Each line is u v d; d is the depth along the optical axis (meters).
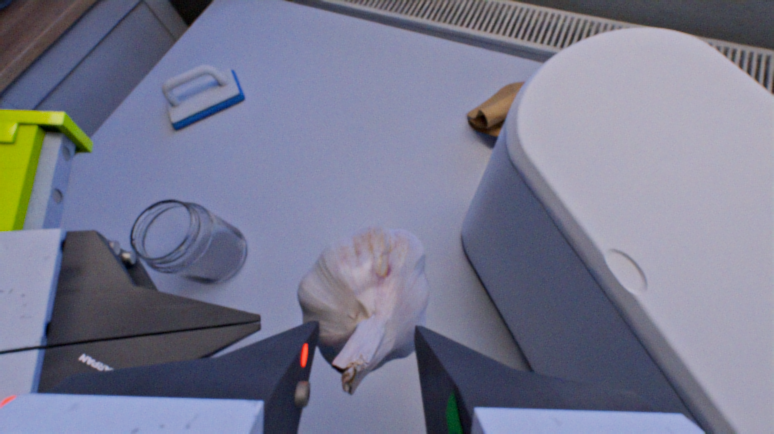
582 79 0.178
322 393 0.339
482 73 0.473
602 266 0.157
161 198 0.454
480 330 0.345
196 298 0.393
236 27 0.572
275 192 0.437
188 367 0.064
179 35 0.901
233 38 0.562
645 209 0.153
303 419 0.332
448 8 0.603
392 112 0.465
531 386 0.065
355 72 0.501
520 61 0.473
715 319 0.135
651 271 0.147
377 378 0.339
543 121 0.181
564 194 0.168
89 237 0.110
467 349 0.089
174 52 0.566
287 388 0.068
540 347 0.271
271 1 0.588
